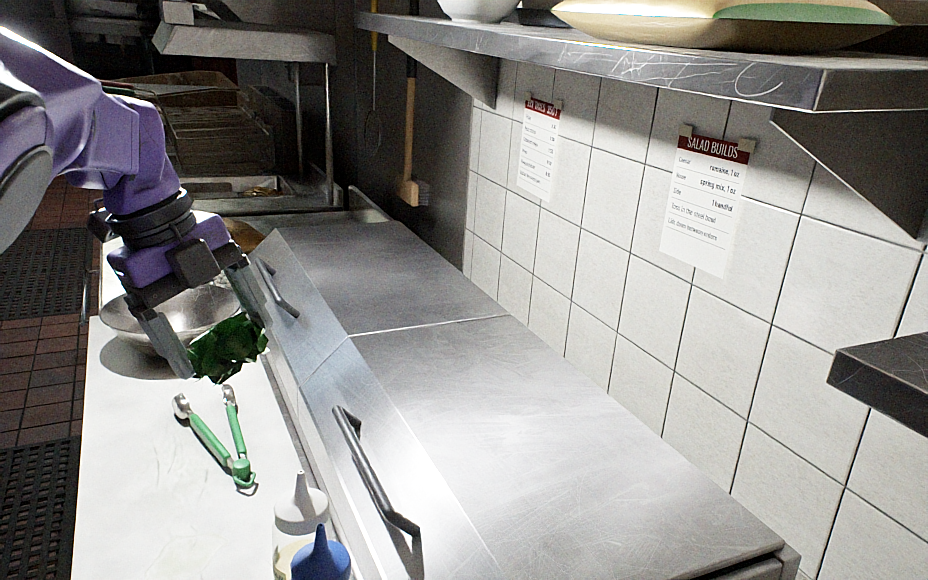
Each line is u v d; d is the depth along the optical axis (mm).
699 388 1094
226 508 967
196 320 1450
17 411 2764
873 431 839
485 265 1729
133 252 610
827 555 919
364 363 1013
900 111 674
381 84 2270
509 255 1608
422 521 754
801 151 882
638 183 1165
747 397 1004
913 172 717
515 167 1536
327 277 1317
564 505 749
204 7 4392
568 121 1331
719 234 1009
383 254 1460
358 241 1529
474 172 1732
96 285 3929
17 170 278
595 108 1251
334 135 2873
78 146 383
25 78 339
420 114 1996
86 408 1174
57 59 379
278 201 2427
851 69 517
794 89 529
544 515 732
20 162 278
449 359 1041
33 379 2984
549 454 833
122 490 991
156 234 610
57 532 2184
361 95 2478
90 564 866
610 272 1261
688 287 1085
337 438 941
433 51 1497
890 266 797
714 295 1043
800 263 900
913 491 806
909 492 811
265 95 3071
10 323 3442
